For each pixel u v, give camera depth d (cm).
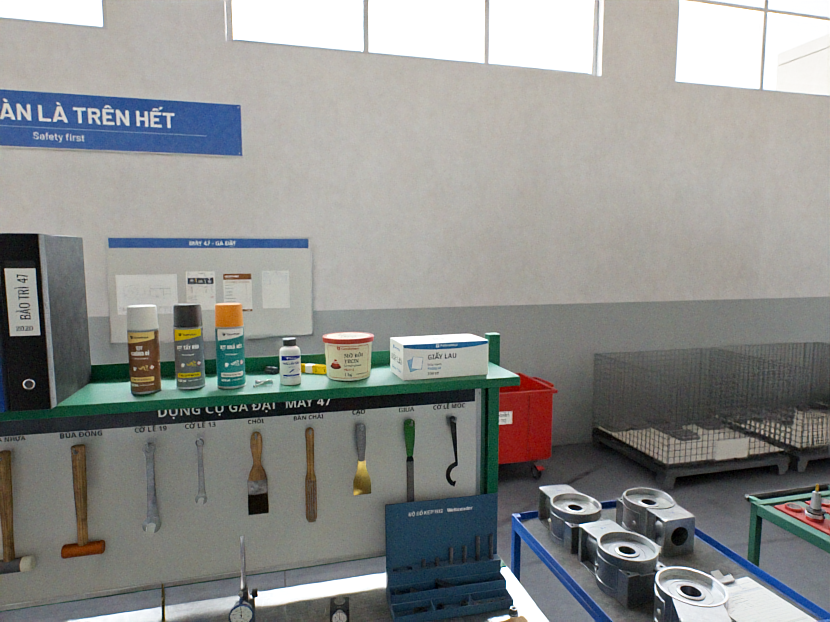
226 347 128.1
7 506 129.7
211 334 425.5
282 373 132.6
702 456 433.4
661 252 525.3
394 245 457.3
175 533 144.7
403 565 153.2
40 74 380.3
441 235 467.0
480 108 464.3
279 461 149.8
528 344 498.8
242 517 148.8
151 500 138.4
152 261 409.3
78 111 387.4
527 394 420.4
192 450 143.6
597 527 176.0
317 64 426.8
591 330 514.3
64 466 136.1
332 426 152.6
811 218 568.0
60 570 138.3
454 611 144.1
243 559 138.7
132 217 404.3
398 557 152.6
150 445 138.3
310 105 428.6
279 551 152.4
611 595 160.3
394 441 157.8
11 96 376.2
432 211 462.7
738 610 154.0
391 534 151.4
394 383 134.4
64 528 137.6
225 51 409.0
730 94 527.0
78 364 127.9
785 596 160.9
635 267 519.6
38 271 109.1
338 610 140.6
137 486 141.0
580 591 161.2
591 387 520.7
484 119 466.2
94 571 140.4
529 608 147.8
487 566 155.5
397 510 151.1
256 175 423.6
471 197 470.4
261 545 150.9
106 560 140.9
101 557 140.5
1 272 107.6
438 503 153.6
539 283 495.4
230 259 423.4
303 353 447.0
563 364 510.3
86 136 390.2
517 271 488.6
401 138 449.6
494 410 164.5
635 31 494.2
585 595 158.6
